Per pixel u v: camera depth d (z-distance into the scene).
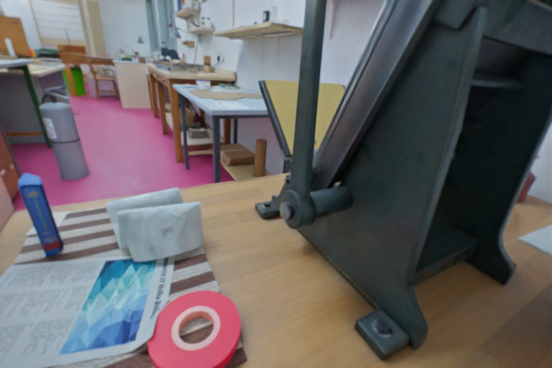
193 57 4.057
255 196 0.577
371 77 0.256
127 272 0.342
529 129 0.334
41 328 0.265
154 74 3.479
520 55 0.316
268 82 0.521
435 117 0.225
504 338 0.305
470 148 0.396
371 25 1.124
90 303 0.296
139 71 4.877
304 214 0.286
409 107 0.245
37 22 7.988
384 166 0.280
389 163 0.274
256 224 0.477
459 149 0.410
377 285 0.313
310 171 0.279
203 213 0.496
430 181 0.237
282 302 0.325
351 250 0.346
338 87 0.608
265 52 1.992
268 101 0.502
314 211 0.292
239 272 0.365
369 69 0.257
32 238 0.387
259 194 0.587
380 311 0.306
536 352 0.292
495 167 0.371
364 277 0.331
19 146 2.736
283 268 0.380
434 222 0.463
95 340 0.259
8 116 2.670
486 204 0.388
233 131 2.640
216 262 0.380
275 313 0.310
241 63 2.430
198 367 0.233
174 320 0.272
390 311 0.301
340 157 0.312
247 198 0.565
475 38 0.195
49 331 0.263
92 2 8.241
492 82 0.290
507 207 0.366
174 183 2.248
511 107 0.346
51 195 1.903
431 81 0.224
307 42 0.240
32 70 2.657
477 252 0.408
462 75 0.203
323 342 0.282
